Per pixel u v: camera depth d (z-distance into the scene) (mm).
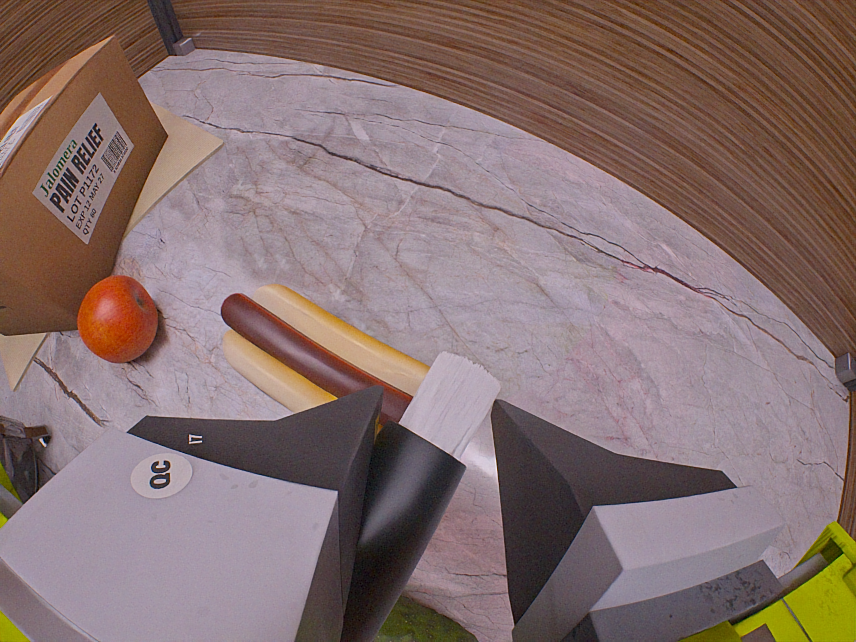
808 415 224
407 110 332
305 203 277
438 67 309
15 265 128
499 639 162
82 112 167
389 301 246
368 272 254
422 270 257
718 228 277
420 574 180
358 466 56
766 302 273
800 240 211
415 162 300
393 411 174
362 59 339
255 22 333
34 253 145
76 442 185
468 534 191
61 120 146
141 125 255
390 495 72
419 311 245
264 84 352
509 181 298
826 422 221
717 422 222
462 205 283
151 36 353
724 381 236
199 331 230
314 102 335
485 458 209
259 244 260
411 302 247
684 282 271
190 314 234
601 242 279
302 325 197
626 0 163
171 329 228
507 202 288
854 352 222
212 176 288
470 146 314
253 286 246
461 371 89
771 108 152
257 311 191
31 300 156
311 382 191
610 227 287
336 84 350
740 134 191
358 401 81
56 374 203
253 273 250
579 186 304
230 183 284
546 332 244
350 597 61
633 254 277
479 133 323
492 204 286
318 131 314
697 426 220
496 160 308
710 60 161
